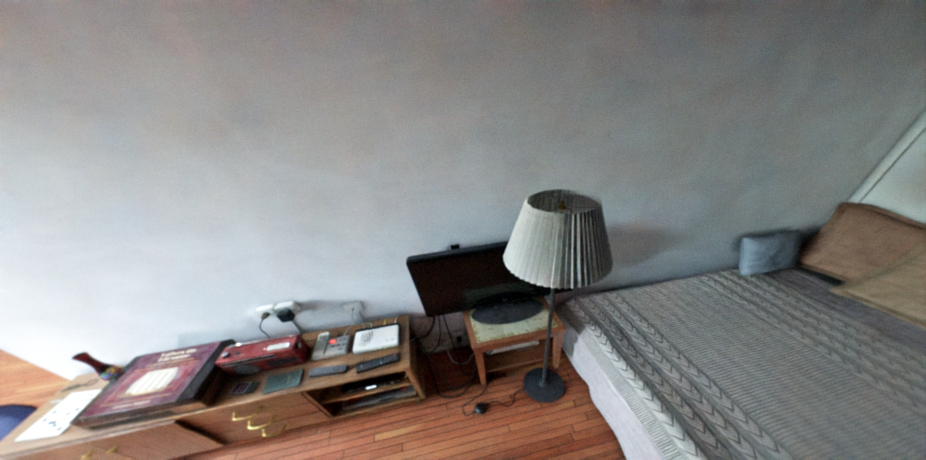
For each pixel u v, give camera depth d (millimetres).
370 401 1475
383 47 867
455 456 1372
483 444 1412
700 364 1328
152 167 931
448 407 1586
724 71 1147
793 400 1160
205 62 802
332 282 1384
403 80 931
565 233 798
